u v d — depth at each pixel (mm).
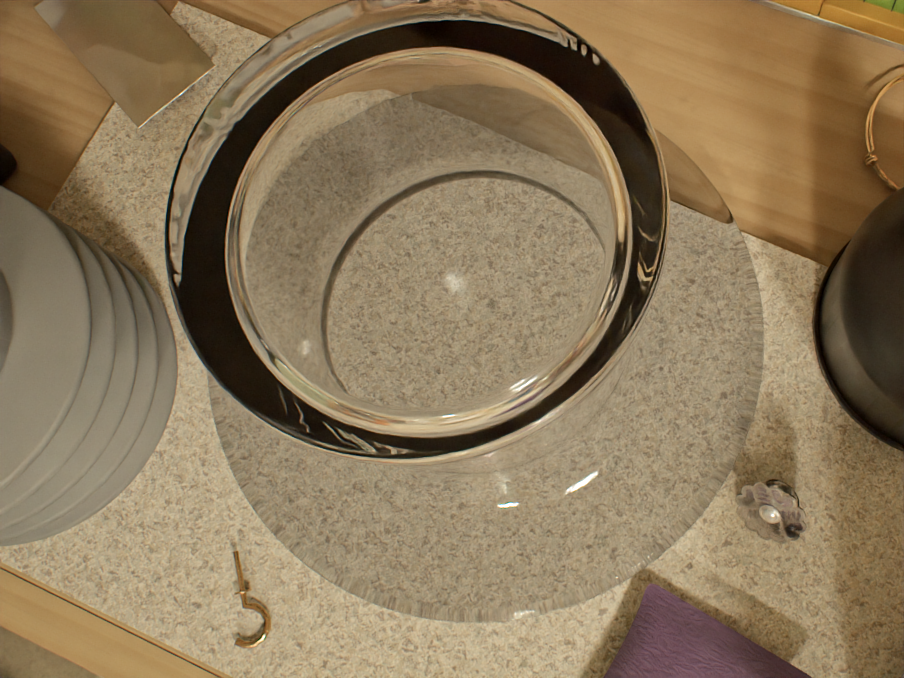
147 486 455
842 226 488
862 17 498
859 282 409
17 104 510
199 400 465
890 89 507
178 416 463
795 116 504
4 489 373
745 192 493
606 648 435
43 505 392
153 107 499
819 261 483
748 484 436
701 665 415
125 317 410
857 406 448
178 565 446
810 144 499
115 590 443
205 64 504
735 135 501
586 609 439
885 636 435
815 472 454
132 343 408
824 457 455
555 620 438
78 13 518
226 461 458
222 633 438
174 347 445
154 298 450
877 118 503
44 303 370
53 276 375
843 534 446
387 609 440
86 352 371
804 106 505
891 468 454
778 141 500
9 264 372
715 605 439
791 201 492
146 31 512
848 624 436
